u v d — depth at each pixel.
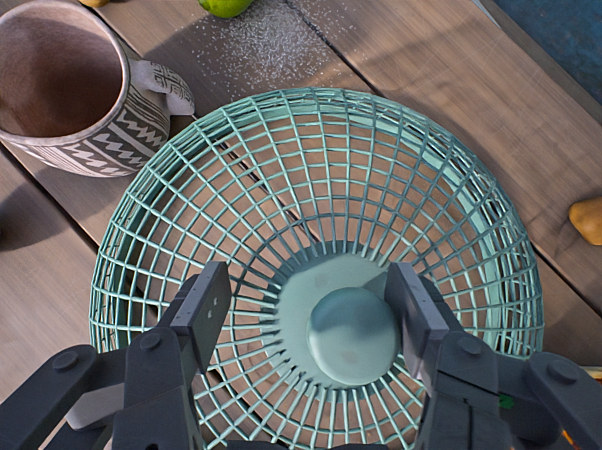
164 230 0.255
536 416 0.064
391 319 0.094
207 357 0.091
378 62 0.279
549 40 0.789
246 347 0.249
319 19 0.280
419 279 0.097
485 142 0.277
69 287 0.246
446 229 0.268
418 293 0.090
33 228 0.249
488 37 0.287
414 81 0.279
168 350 0.071
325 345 0.092
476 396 0.059
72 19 0.201
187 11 0.274
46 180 0.253
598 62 0.745
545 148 0.280
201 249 0.255
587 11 0.693
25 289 0.244
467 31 0.286
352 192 0.266
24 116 0.221
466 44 0.285
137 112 0.202
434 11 0.287
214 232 0.257
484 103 0.281
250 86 0.270
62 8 0.190
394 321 0.094
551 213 0.274
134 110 0.199
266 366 0.249
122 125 0.195
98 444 0.070
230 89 0.269
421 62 0.281
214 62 0.271
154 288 0.250
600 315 0.273
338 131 0.271
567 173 0.278
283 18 0.278
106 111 0.255
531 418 0.065
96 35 0.216
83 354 0.070
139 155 0.225
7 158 0.254
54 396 0.060
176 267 0.252
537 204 0.274
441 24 0.286
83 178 0.255
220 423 0.243
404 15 0.285
